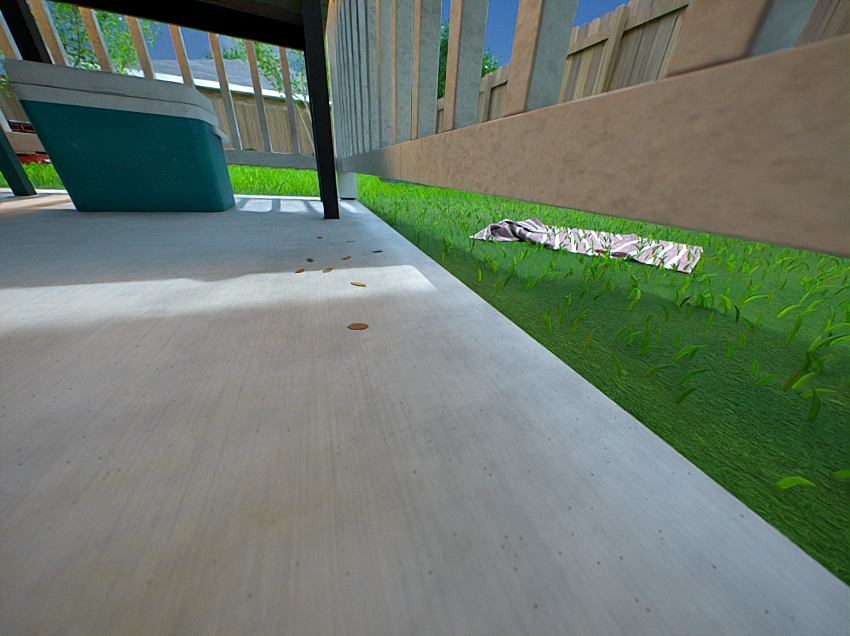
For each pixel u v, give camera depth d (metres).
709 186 0.114
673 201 0.127
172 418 0.190
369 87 0.695
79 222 0.683
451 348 0.291
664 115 0.126
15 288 0.346
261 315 0.327
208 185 0.895
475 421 0.206
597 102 0.154
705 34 0.112
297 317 0.328
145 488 0.149
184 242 0.583
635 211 0.143
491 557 0.132
